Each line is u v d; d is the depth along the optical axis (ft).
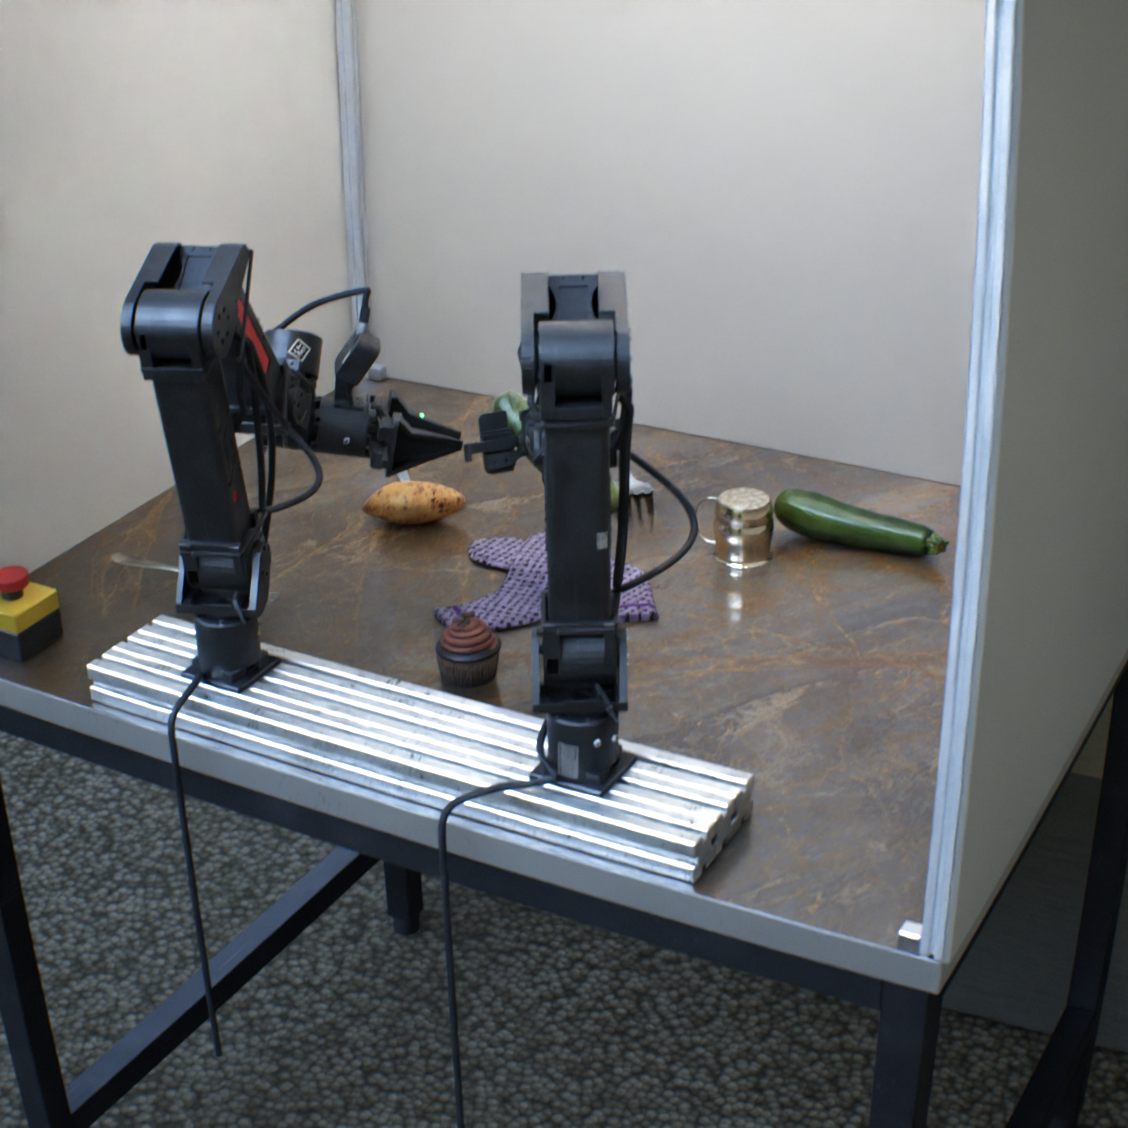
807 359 7.751
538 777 5.562
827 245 7.514
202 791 6.165
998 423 4.323
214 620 6.028
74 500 7.262
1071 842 8.568
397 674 6.405
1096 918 7.887
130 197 7.200
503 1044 9.160
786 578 6.962
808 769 5.838
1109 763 7.584
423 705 5.965
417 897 9.912
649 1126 8.615
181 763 6.111
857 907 5.209
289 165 8.048
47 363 6.978
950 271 7.305
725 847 5.485
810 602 6.795
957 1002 9.209
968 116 7.025
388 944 9.883
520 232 8.170
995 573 4.530
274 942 8.777
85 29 6.773
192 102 7.402
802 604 6.783
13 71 6.497
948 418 7.549
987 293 4.231
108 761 6.342
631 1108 8.729
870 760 5.872
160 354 5.502
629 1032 9.223
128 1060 7.938
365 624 6.717
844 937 5.100
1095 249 4.878
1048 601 5.125
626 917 5.490
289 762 5.930
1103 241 4.948
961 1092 8.729
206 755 6.036
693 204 7.727
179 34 7.243
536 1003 9.438
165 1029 8.129
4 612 6.455
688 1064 8.998
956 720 4.693
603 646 5.431
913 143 7.175
